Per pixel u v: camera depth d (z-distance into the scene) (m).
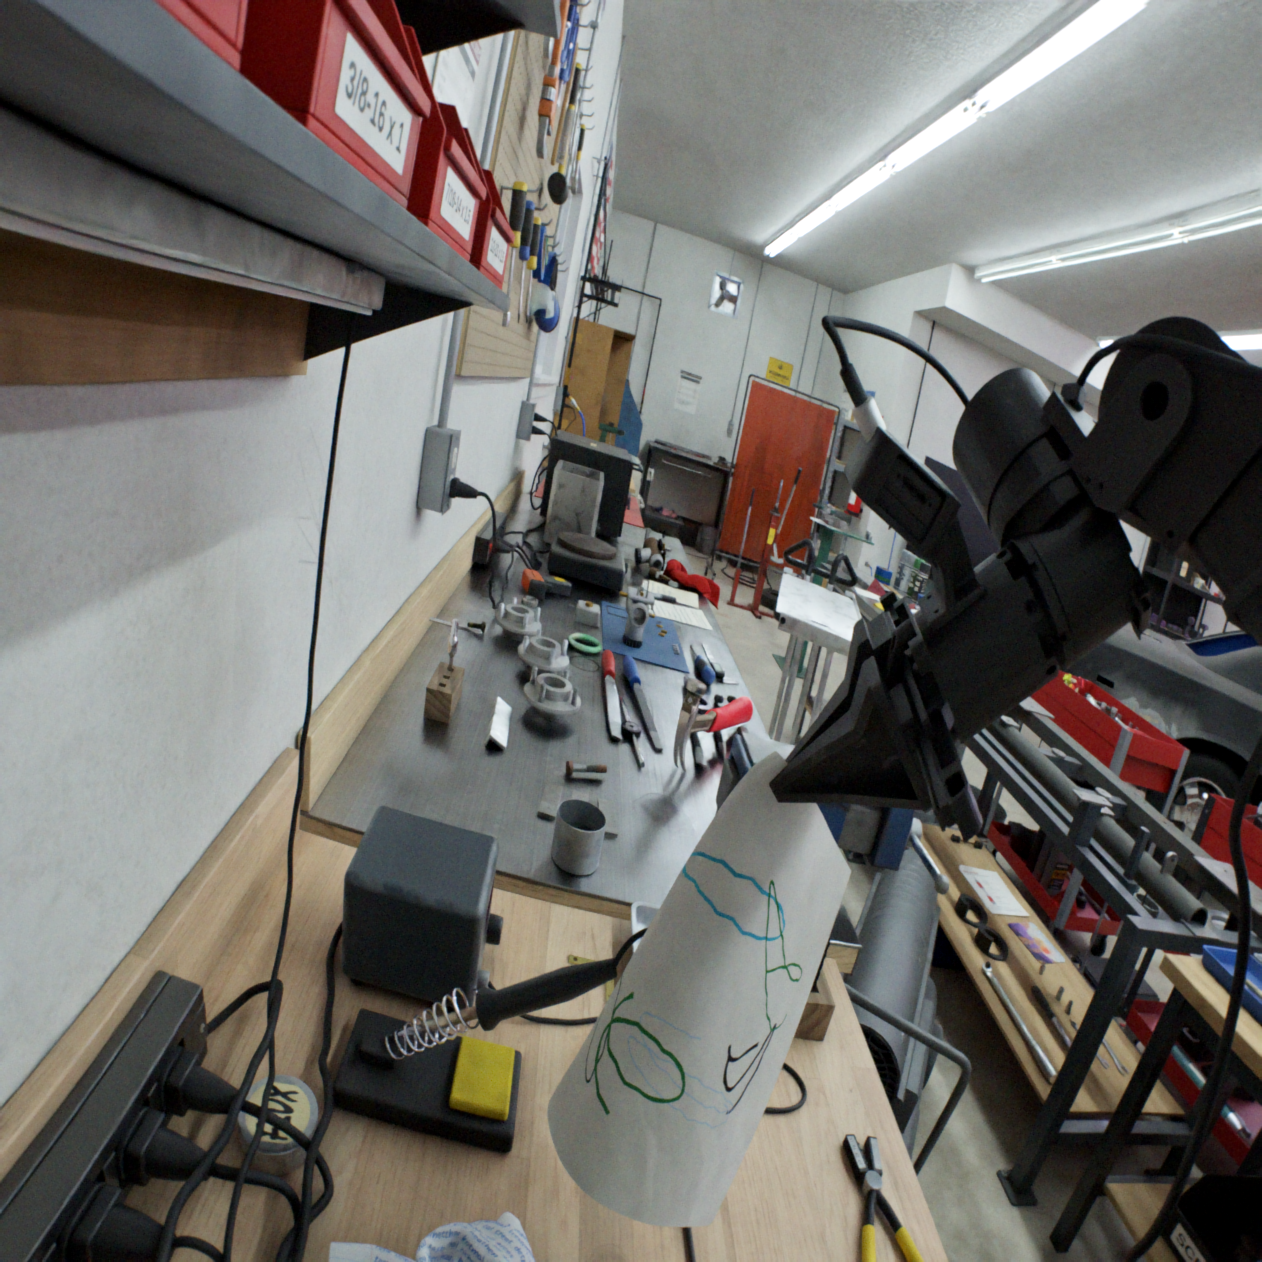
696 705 1.101
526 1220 0.444
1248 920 0.202
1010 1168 1.723
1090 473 0.259
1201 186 2.900
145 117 0.123
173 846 0.476
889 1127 0.600
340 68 0.174
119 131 0.142
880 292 7.410
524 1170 0.479
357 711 0.915
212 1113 0.393
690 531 8.824
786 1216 0.498
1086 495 0.282
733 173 5.660
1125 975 1.468
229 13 0.120
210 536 0.479
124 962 0.406
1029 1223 1.569
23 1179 0.294
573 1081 0.371
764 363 8.781
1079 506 0.283
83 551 0.330
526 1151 0.494
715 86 4.112
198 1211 0.367
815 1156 0.556
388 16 0.242
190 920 0.476
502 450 2.200
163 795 0.454
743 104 4.247
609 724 1.199
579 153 2.166
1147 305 4.545
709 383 8.798
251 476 0.533
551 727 1.145
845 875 0.450
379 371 0.830
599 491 2.208
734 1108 0.388
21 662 0.294
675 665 1.582
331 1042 0.516
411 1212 0.421
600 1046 0.365
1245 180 2.717
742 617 6.471
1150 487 0.239
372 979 0.567
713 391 8.826
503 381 1.941
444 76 0.799
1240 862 0.200
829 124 4.092
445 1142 0.478
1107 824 1.866
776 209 6.240
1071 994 2.147
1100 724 2.671
